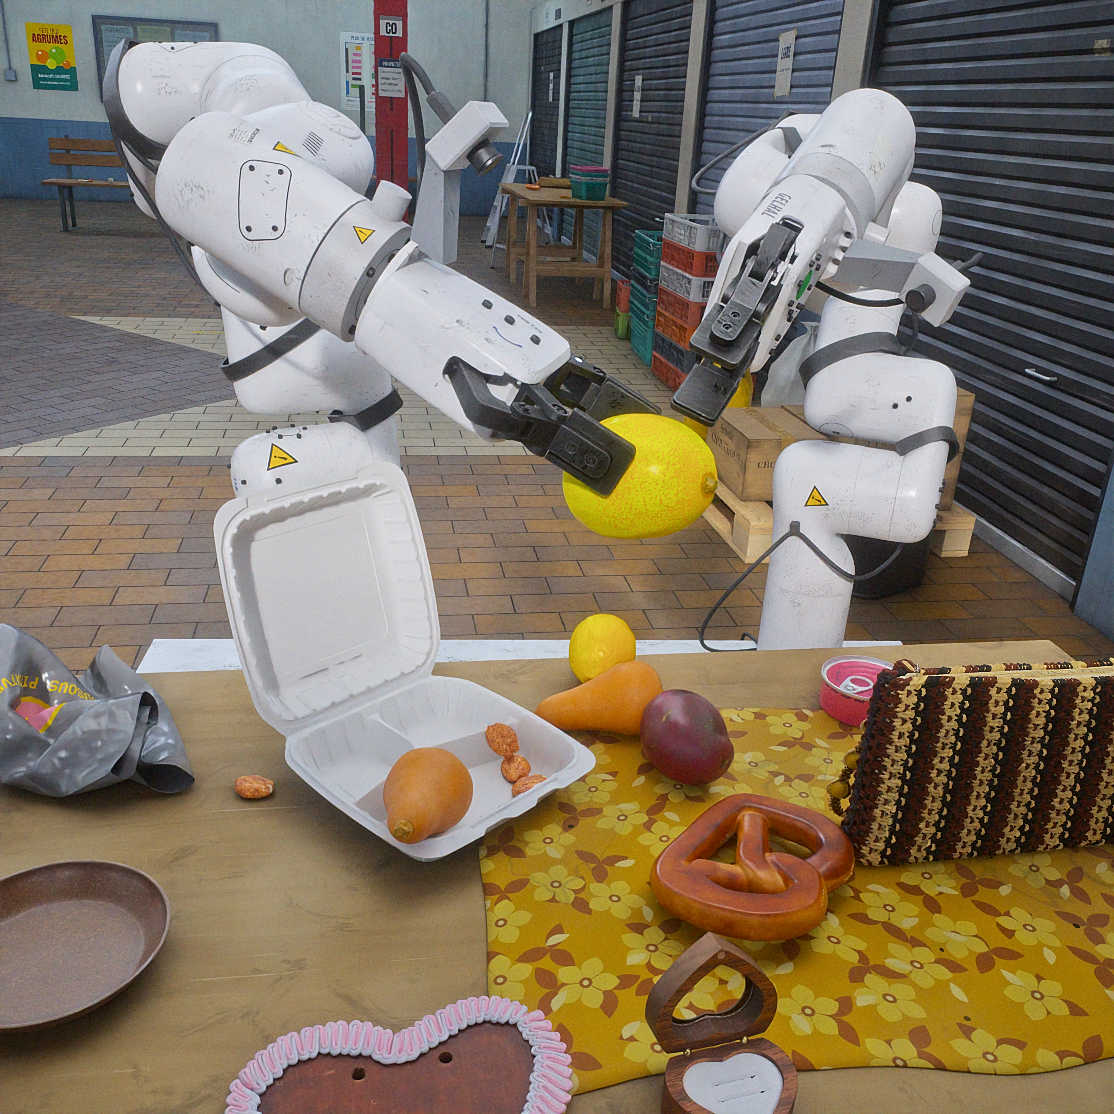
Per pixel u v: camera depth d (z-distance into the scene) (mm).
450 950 715
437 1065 617
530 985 688
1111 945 752
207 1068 619
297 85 780
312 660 932
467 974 696
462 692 972
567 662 1096
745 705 1034
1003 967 726
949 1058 652
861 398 1124
